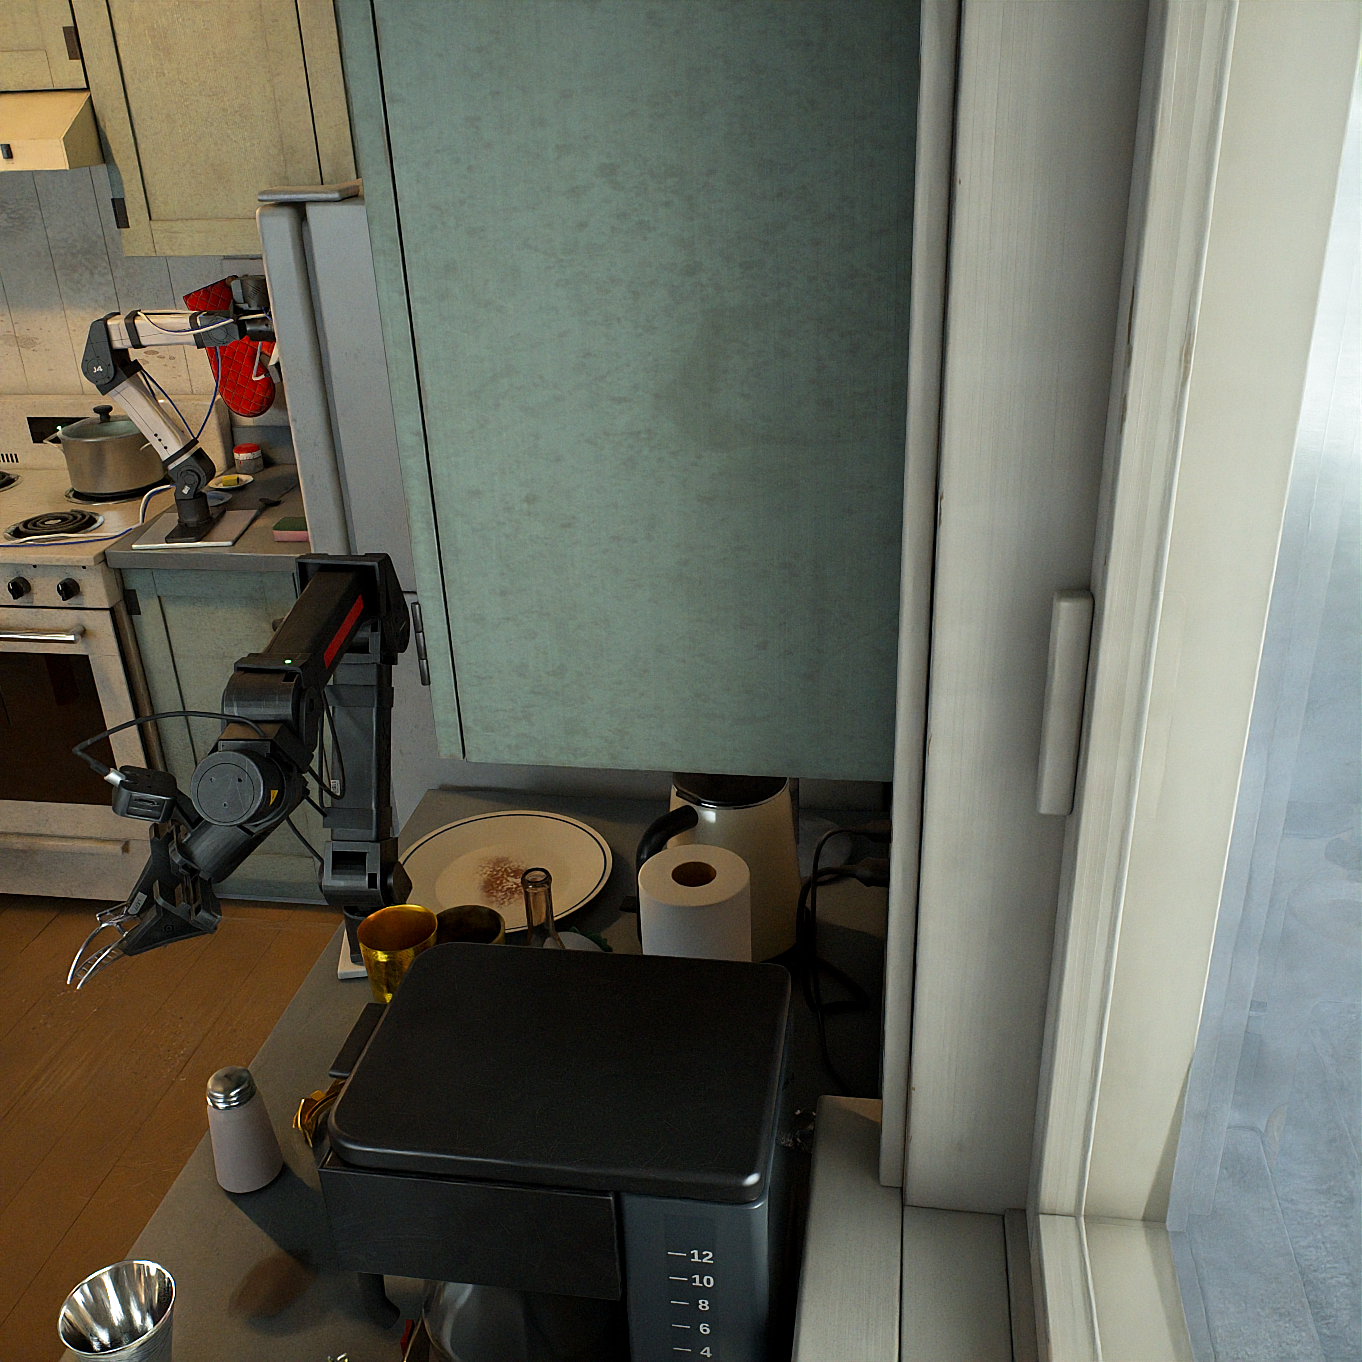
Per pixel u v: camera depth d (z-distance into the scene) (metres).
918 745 0.727
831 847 1.624
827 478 0.783
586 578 0.835
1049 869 0.734
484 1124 0.796
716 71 0.697
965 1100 0.814
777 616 0.826
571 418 0.791
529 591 0.845
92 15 2.555
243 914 3.147
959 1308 0.787
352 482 1.652
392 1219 0.807
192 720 2.929
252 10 2.515
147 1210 2.353
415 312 0.778
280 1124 1.257
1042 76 0.566
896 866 0.763
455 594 0.854
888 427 0.764
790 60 0.689
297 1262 1.114
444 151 0.736
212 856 1.158
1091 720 0.646
